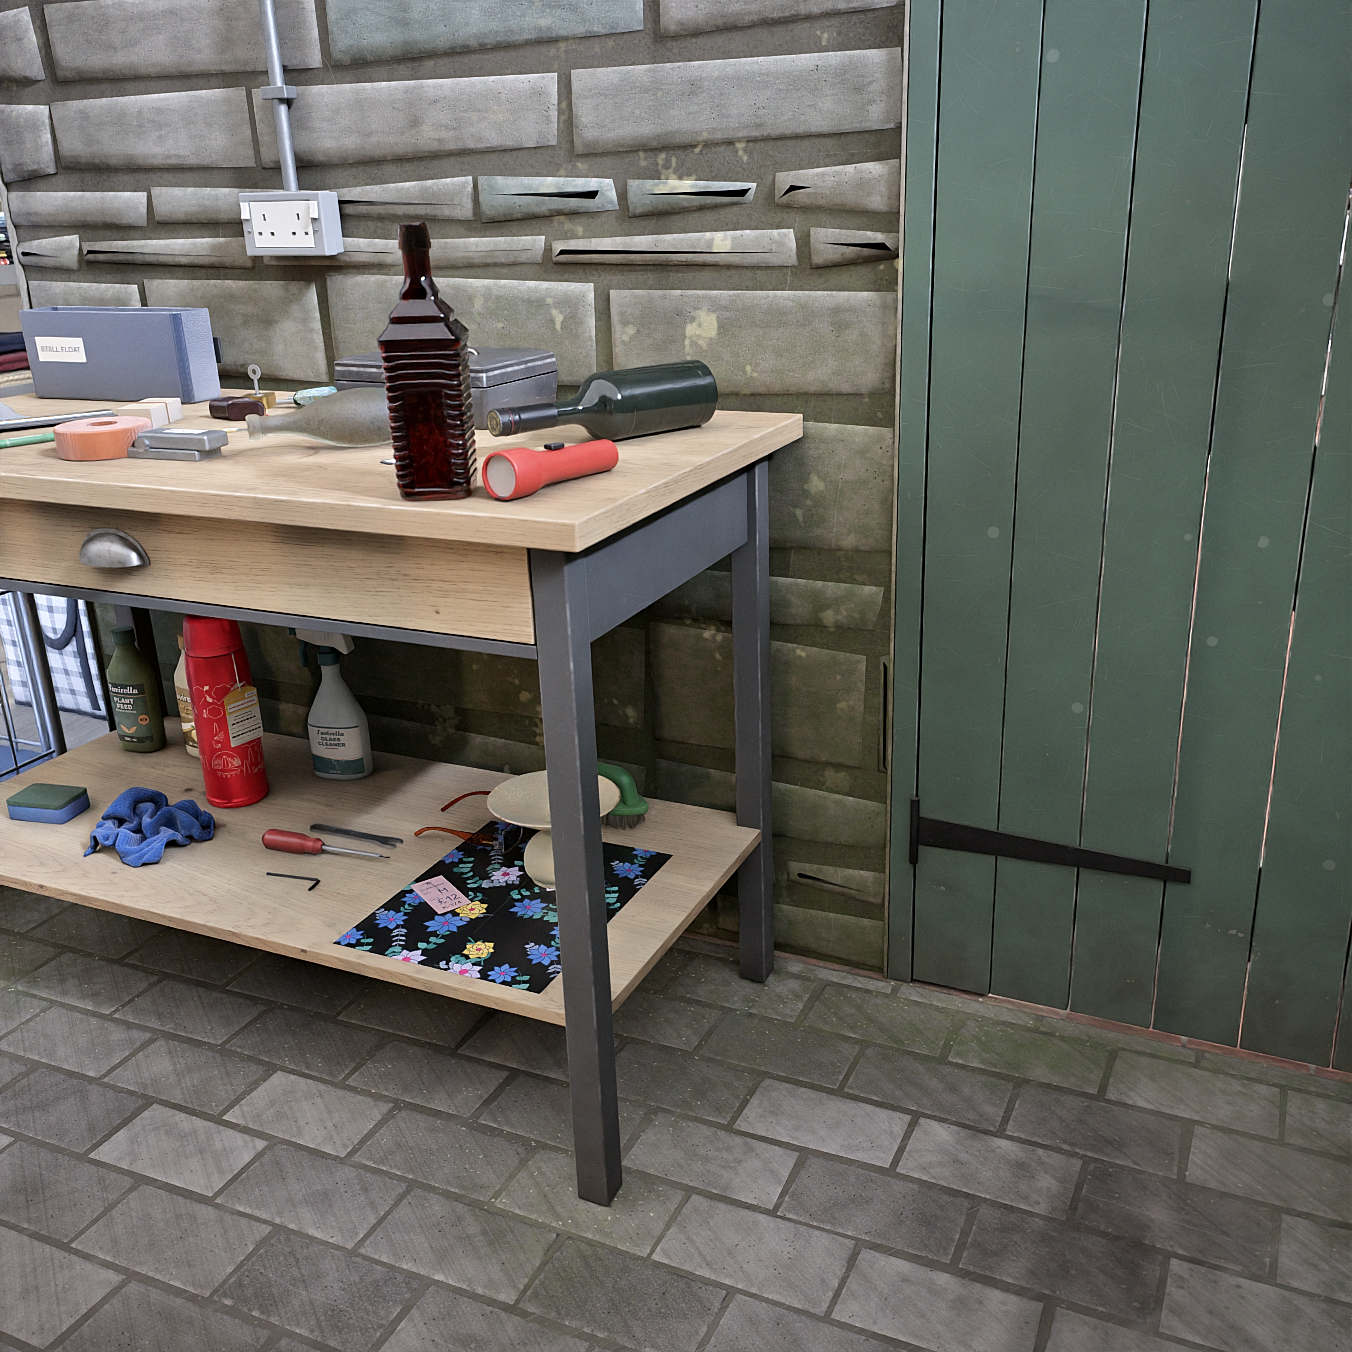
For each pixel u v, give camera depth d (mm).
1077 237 1532
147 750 2208
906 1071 1767
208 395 1996
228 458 1565
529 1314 1414
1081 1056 1787
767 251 1690
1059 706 1723
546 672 1336
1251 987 1740
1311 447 1502
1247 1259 1453
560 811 1387
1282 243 1449
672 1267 1467
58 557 1576
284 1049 1858
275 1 1867
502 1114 1713
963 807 1825
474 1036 1869
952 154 1557
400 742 2220
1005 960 1878
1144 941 1781
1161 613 1630
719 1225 1519
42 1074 1827
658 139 1702
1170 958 1773
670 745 2005
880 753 1857
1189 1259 1457
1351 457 1489
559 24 1707
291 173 1920
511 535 1257
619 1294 1431
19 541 1595
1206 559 1588
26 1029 1927
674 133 1691
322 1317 1419
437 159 1847
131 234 2115
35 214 2174
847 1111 1696
